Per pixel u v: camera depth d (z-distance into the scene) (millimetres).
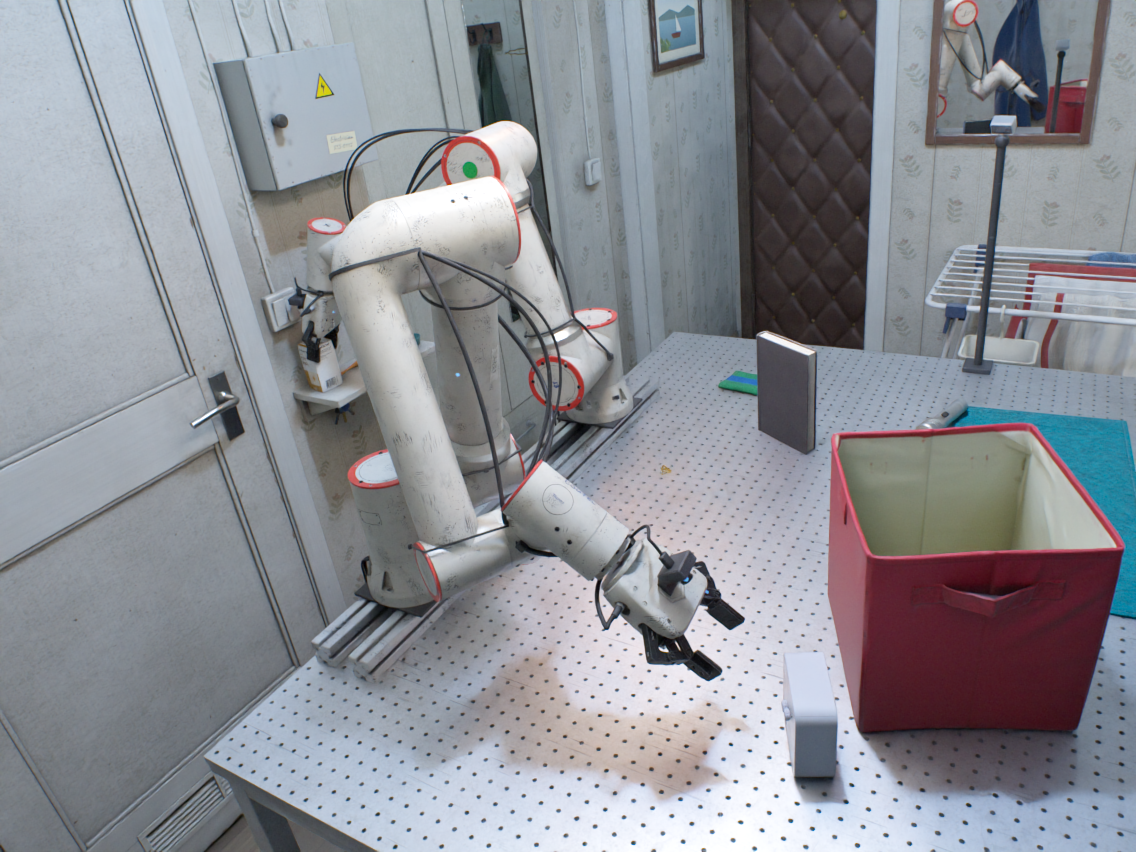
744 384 1919
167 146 1609
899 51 2401
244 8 1699
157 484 1717
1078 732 989
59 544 1559
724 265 4042
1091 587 879
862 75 3441
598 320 1707
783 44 3549
